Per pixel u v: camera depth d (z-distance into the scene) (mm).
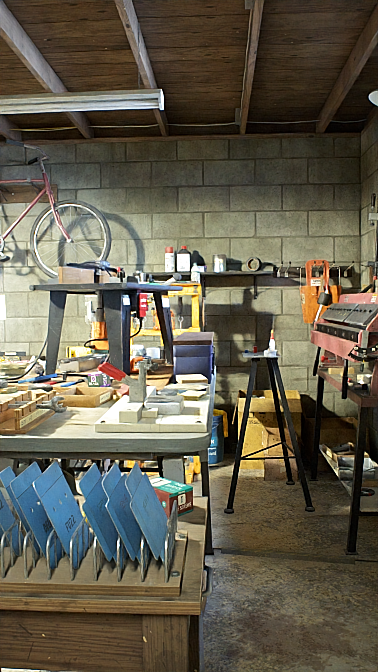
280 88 3950
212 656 1982
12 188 4656
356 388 2918
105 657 836
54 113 4422
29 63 3137
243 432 3410
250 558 2762
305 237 4578
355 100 4188
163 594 815
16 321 4742
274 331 4631
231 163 4570
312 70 3633
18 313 4737
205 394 1720
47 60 3436
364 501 2850
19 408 1372
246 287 4622
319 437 3948
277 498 3613
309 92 4028
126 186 4627
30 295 4723
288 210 4572
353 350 2696
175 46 3276
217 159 4579
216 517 3305
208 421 1472
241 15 2914
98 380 1912
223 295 4636
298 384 4646
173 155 4591
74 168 4640
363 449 2759
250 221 4589
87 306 3065
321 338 3562
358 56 3180
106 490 863
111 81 3792
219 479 4021
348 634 2100
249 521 3237
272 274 4604
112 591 819
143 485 950
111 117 4545
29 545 956
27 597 815
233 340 4658
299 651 2002
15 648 843
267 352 3415
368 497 2907
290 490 3763
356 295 3459
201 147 4575
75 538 916
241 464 4263
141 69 3255
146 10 2855
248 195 4577
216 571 2631
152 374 2293
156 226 4632
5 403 1452
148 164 4606
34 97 2957
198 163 4584
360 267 4589
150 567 874
